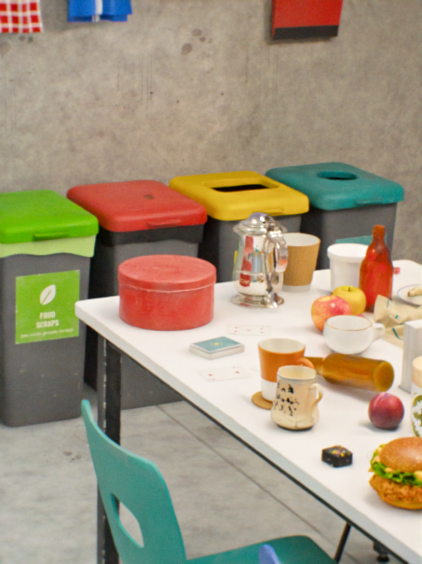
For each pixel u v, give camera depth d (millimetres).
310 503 4218
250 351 3133
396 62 5434
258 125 5252
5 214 4544
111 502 2672
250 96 5209
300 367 2779
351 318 3178
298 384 2721
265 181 5025
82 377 4715
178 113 5105
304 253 3471
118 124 5019
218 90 5149
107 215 4622
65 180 4987
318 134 5368
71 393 4707
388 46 5402
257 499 4233
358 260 3417
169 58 5039
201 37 5071
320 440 2712
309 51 5266
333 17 5219
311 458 2637
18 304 4542
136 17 4950
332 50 5305
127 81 4994
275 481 4347
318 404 2871
